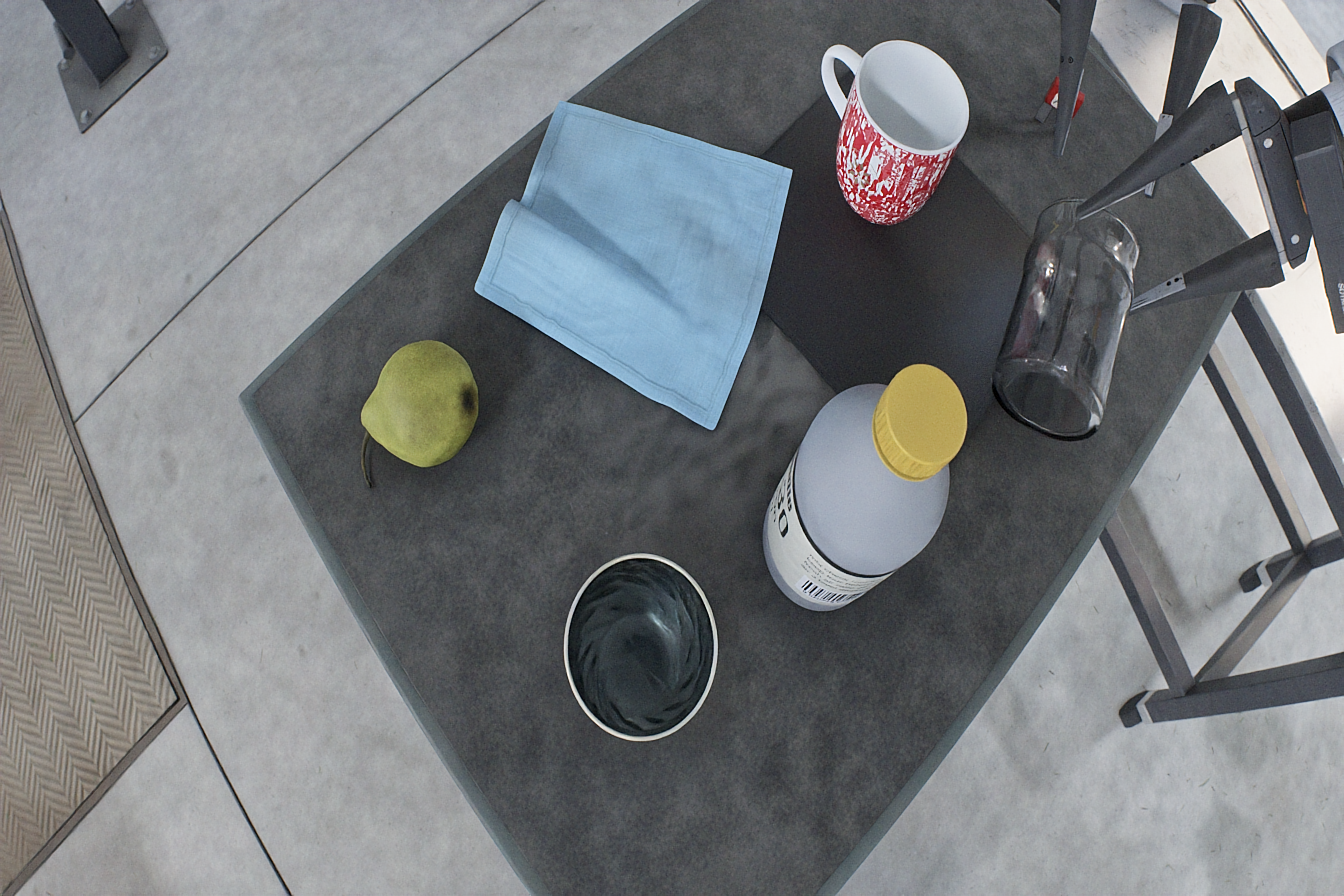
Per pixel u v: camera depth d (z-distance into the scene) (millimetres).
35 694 1171
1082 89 630
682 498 513
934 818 1208
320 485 504
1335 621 1318
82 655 1199
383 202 1477
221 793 1164
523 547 500
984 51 633
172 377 1361
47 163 1494
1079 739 1248
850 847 456
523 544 500
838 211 572
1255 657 1294
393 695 1229
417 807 1182
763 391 535
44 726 1157
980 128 608
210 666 1221
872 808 463
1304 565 1134
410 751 1206
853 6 638
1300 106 377
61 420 1321
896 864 1187
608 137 582
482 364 532
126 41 1582
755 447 524
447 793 1191
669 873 449
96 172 1487
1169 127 427
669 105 598
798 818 461
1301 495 1393
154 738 1176
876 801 464
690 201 568
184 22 1609
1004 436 534
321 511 500
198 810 1153
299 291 1419
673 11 1636
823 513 368
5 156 1499
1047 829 1204
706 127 593
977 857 1191
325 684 1227
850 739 475
